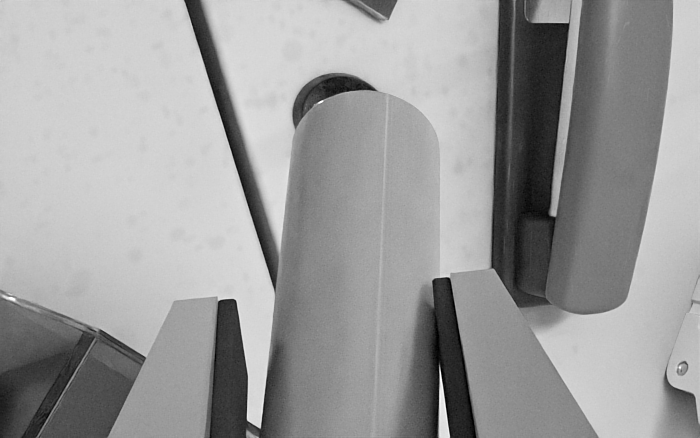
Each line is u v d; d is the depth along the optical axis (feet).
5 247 1.770
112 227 1.833
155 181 1.854
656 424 2.299
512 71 2.068
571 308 2.021
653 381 2.287
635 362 2.265
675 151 2.261
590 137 1.956
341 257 0.604
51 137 1.783
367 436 0.540
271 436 0.556
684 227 2.286
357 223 0.617
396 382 0.562
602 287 2.027
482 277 0.598
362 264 0.601
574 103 1.970
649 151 1.995
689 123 2.269
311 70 1.945
